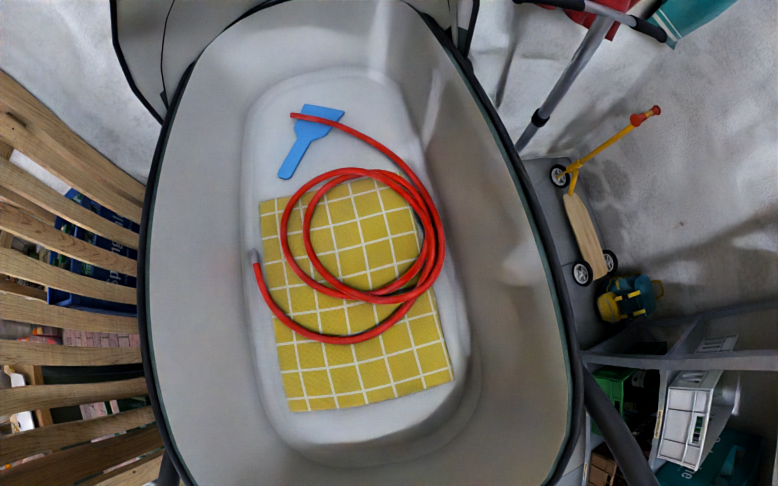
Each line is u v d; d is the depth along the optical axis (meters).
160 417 0.140
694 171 0.419
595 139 0.934
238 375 0.273
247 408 0.265
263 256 0.361
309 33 0.373
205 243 0.272
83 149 0.317
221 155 0.333
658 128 0.542
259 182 0.398
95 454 0.164
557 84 0.402
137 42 0.119
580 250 0.941
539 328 0.190
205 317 0.244
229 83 0.350
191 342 0.210
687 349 0.389
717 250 0.353
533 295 0.195
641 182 0.732
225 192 0.336
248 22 0.299
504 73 0.611
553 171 1.056
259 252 0.367
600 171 0.966
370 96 0.448
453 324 0.343
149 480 0.208
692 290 0.497
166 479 0.119
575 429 0.141
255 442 0.242
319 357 0.324
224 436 0.201
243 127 0.416
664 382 0.380
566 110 0.776
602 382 0.690
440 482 0.219
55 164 0.217
